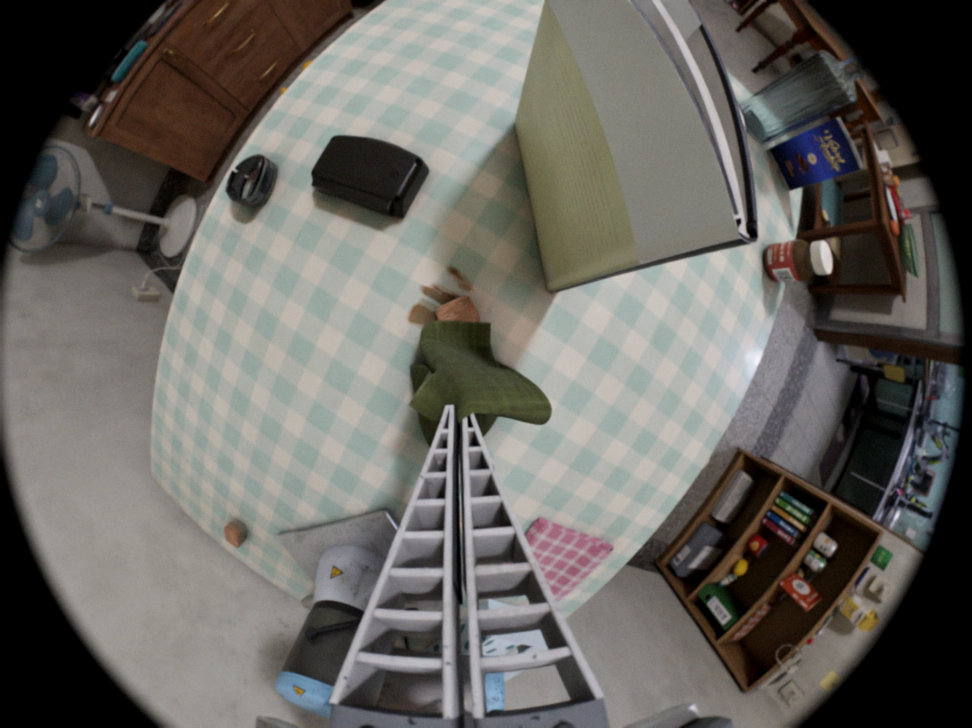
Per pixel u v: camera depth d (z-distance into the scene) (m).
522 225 0.277
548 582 0.330
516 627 0.059
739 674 0.378
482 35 0.236
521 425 0.304
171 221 0.838
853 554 0.342
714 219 0.066
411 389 0.296
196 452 0.301
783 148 0.224
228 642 0.196
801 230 0.996
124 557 0.159
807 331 1.084
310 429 0.299
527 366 0.296
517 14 0.228
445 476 0.098
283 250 0.271
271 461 0.304
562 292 0.287
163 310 0.738
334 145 0.229
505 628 0.059
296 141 0.252
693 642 0.622
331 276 0.278
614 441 0.311
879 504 0.505
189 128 0.566
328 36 0.792
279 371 0.290
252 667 0.186
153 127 0.400
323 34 0.757
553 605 0.054
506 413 0.140
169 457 0.302
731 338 0.299
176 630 0.145
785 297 1.051
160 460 0.303
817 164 0.179
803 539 0.646
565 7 0.081
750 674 0.363
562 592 0.326
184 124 0.529
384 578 0.062
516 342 0.292
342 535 0.310
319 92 0.242
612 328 0.293
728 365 0.304
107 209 0.434
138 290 0.628
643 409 0.307
